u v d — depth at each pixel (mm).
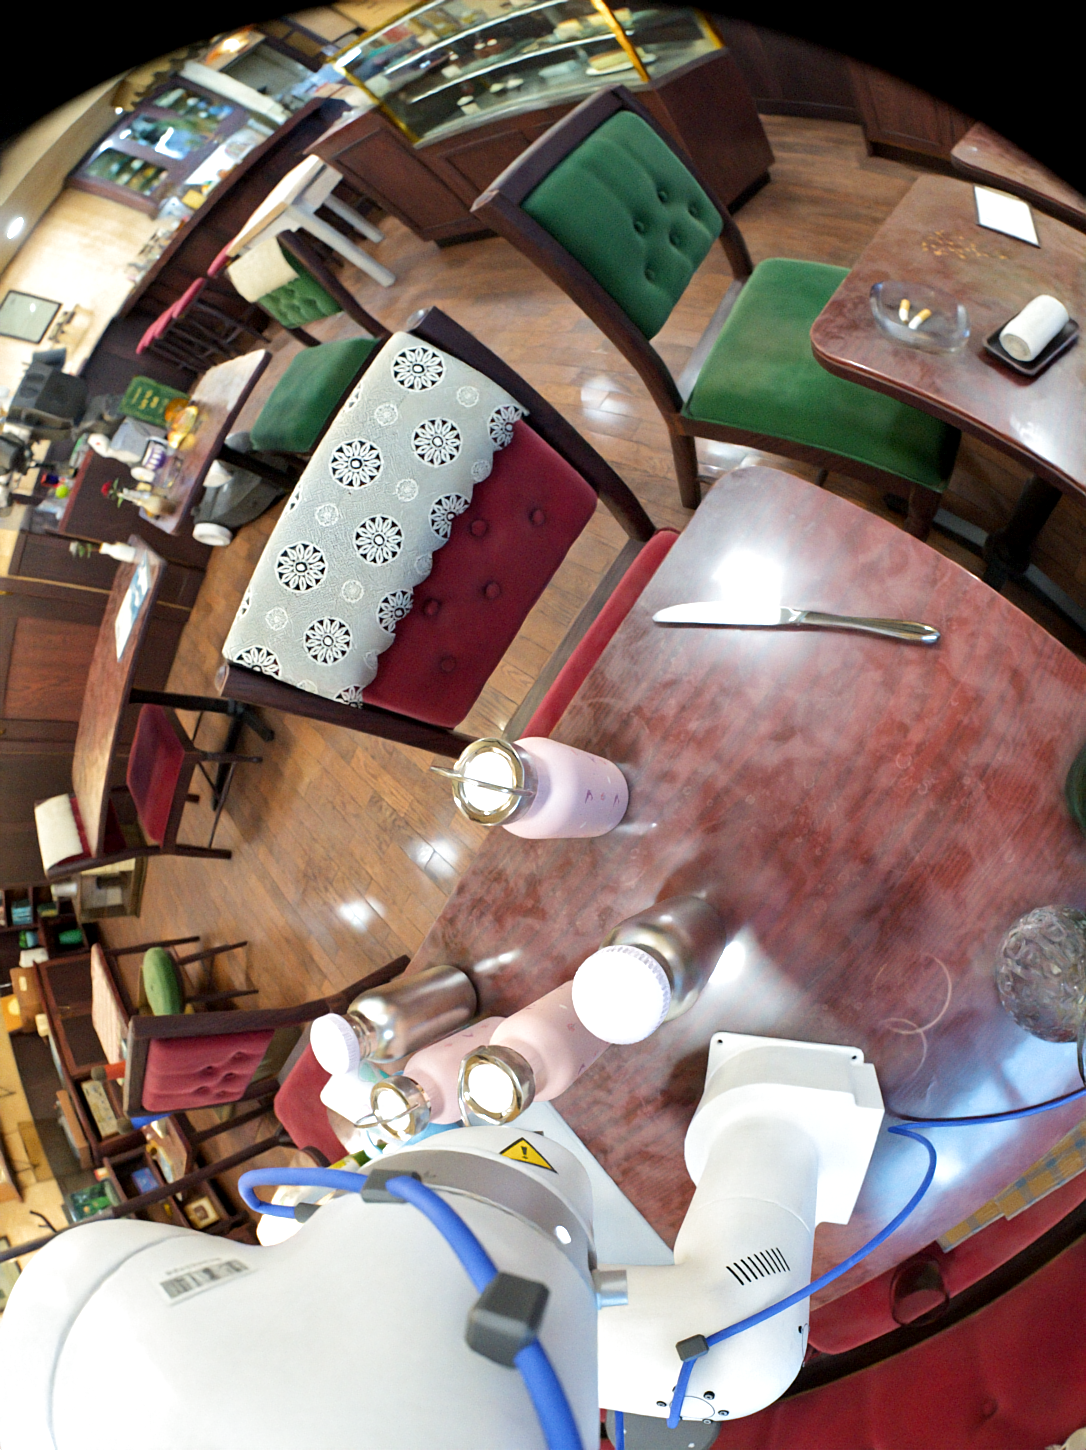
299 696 526
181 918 2405
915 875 297
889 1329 448
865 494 686
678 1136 413
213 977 2237
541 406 410
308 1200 495
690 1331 147
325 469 371
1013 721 240
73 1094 2308
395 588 483
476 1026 478
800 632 322
